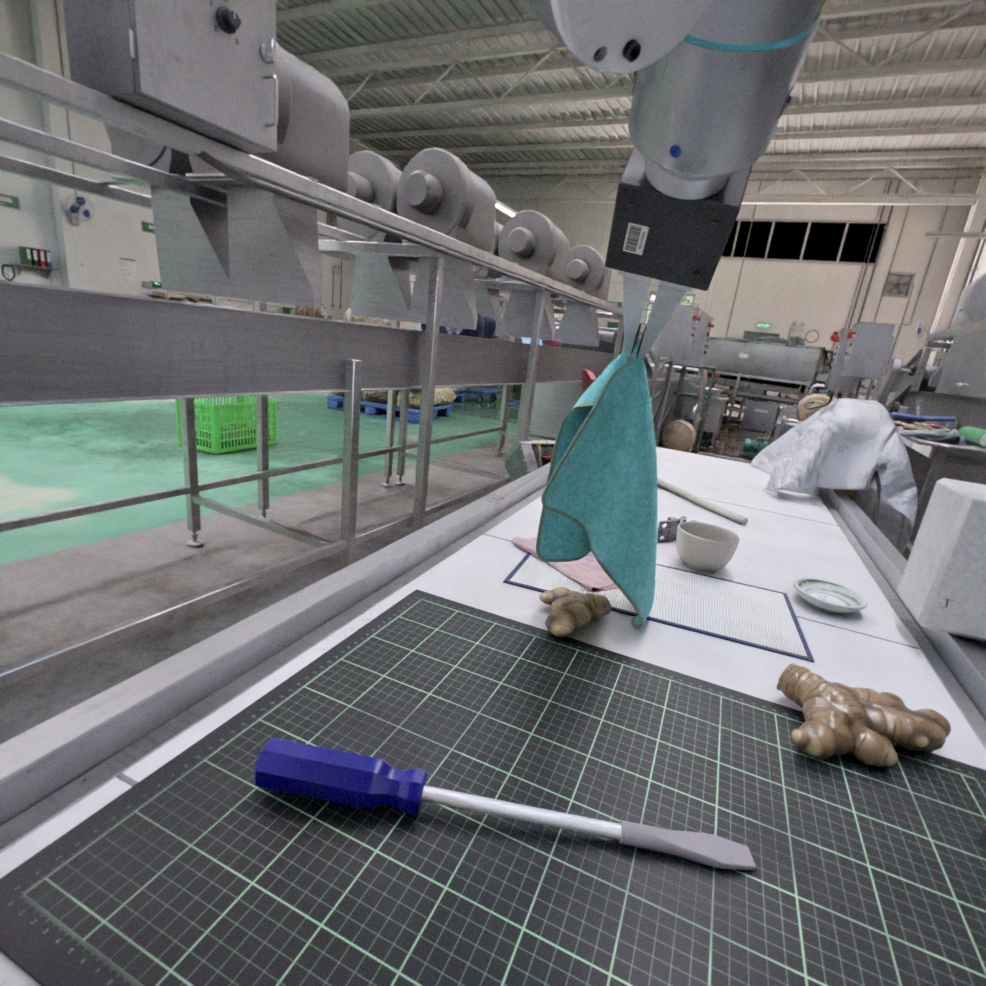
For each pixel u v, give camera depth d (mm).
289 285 1686
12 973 257
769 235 14953
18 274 9623
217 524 2656
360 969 273
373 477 3796
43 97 921
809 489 1477
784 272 14987
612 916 314
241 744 405
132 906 289
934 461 2735
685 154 343
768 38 284
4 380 1007
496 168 16656
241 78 1109
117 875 303
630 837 354
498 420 7152
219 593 1505
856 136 11189
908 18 7647
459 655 550
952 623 654
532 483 1175
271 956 274
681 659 599
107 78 988
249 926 286
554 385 5562
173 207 1760
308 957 276
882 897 346
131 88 965
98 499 2787
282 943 280
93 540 2327
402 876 322
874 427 1354
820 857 369
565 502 630
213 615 1877
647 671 563
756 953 304
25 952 263
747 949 305
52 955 264
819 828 393
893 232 13747
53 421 4254
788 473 1403
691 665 590
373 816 359
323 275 15724
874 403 1421
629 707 502
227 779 373
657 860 353
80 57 1009
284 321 1531
